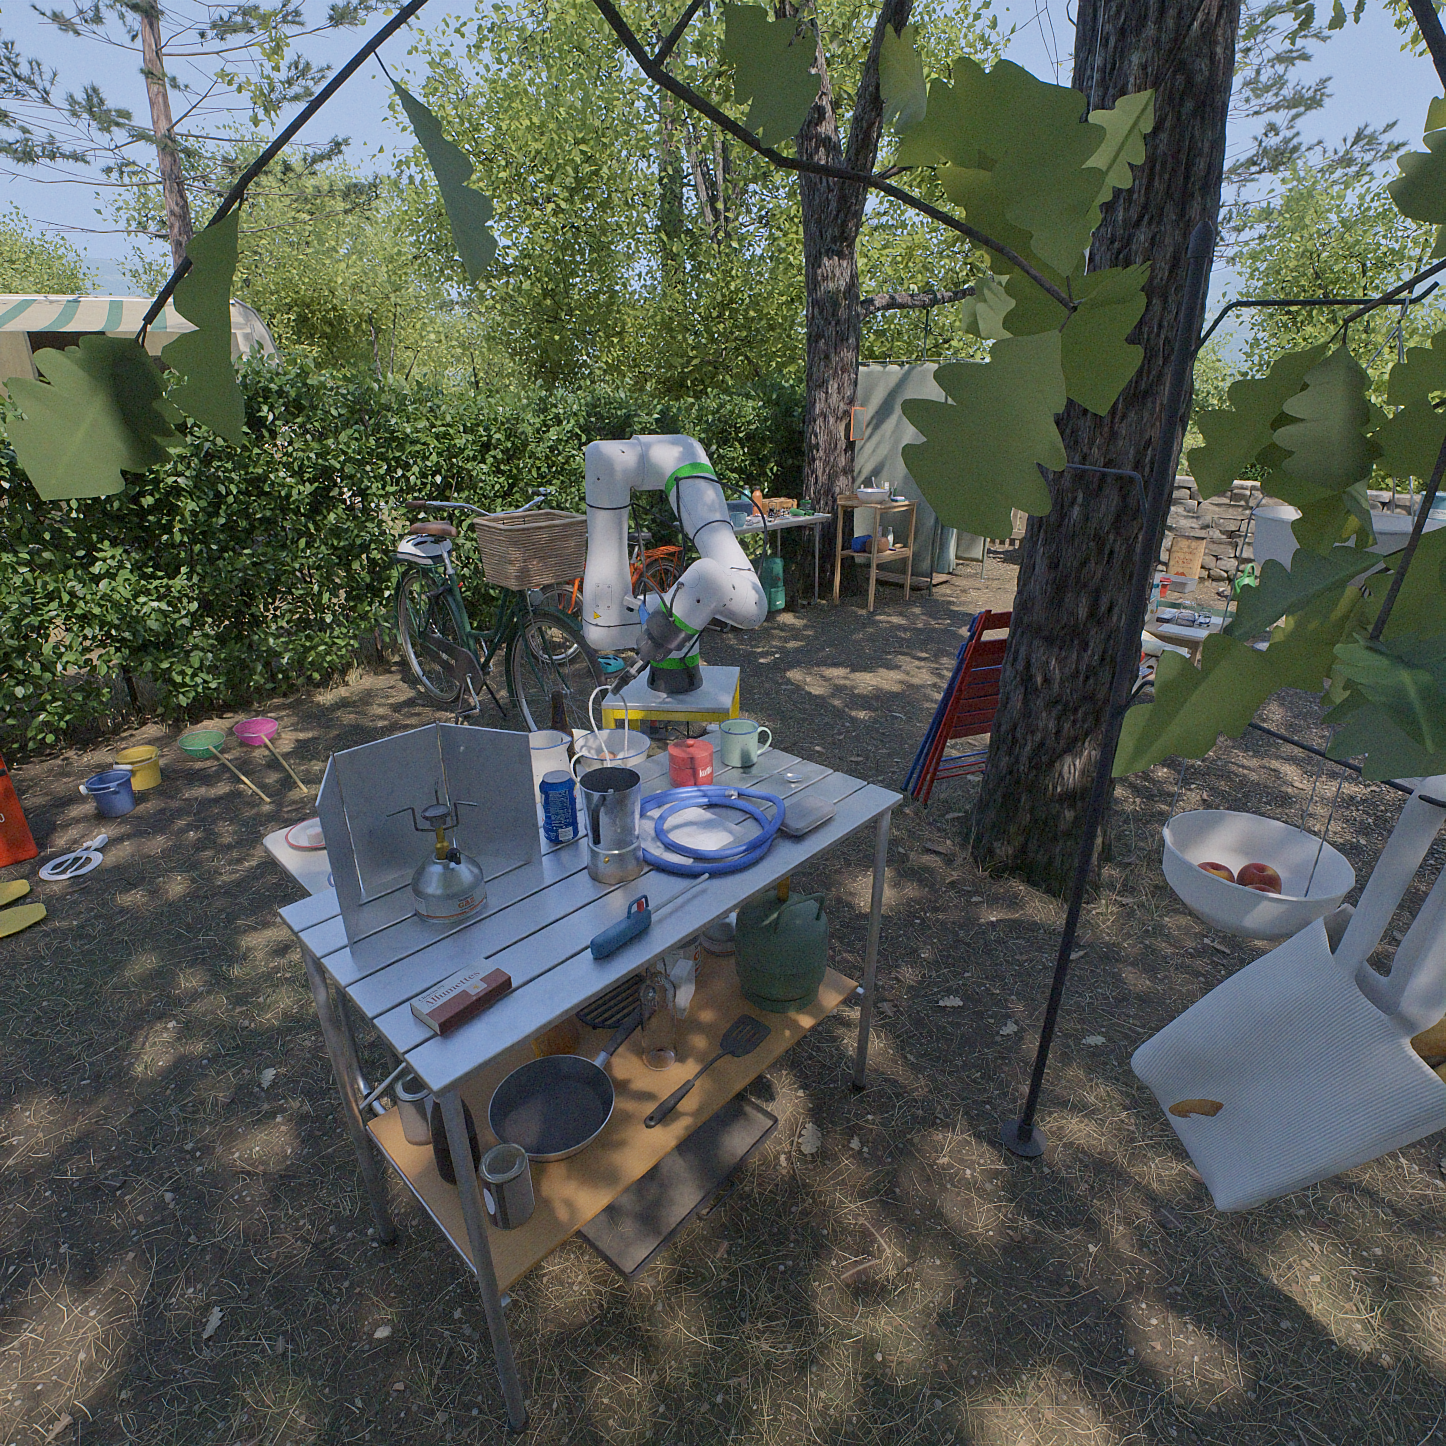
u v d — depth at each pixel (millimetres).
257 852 2816
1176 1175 1611
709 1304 1384
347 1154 1665
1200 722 401
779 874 1287
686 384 8869
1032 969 2229
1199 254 1040
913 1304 1377
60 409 385
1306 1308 1348
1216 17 1772
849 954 2299
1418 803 868
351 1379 1259
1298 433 443
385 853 1252
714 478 1798
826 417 6006
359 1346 1304
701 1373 1278
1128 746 399
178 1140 1685
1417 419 439
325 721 3987
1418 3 382
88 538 3686
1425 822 869
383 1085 1394
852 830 1429
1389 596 382
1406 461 455
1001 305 862
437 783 1185
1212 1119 1213
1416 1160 1617
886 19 4452
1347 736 331
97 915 2448
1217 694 392
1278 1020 1074
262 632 4035
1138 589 1225
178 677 3762
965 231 408
